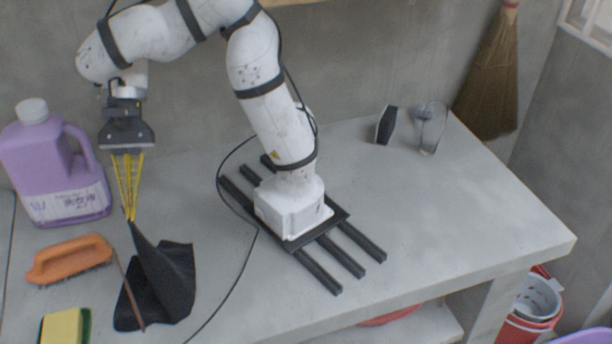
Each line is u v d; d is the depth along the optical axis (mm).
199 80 1207
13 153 960
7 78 1045
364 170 1281
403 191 1224
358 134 1399
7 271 1020
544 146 1686
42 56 1042
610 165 1450
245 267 1036
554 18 1497
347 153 1333
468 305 1362
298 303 973
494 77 1478
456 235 1118
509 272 1107
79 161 1083
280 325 935
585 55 1452
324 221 1105
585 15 1469
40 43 1024
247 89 756
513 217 1166
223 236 1099
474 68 1463
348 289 1000
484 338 1440
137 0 1039
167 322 926
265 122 798
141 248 881
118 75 827
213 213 1152
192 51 1153
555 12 1483
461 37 1415
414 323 1429
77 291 981
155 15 773
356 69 1354
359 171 1278
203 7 770
